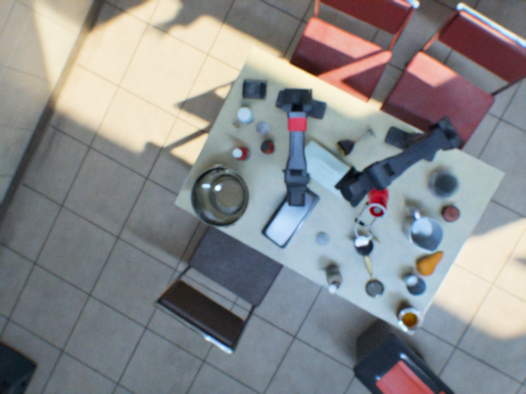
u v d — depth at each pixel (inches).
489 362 98.74
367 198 71.29
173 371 107.59
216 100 103.25
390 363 82.80
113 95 106.13
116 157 106.77
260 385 105.19
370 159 70.94
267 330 104.37
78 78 106.97
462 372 99.53
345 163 71.44
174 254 106.19
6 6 79.63
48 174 109.03
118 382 109.41
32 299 111.10
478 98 79.09
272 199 73.11
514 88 95.47
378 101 98.95
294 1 100.10
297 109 60.33
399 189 70.63
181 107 104.31
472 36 67.22
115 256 107.97
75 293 109.66
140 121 105.64
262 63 72.26
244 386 105.66
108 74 106.04
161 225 106.23
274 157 72.74
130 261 107.58
